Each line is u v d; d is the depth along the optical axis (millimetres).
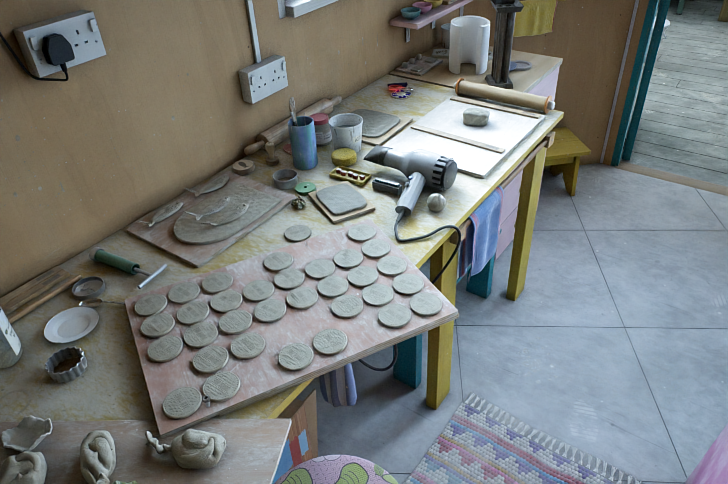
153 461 882
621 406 1820
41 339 1117
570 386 1891
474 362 1991
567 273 2341
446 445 1731
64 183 1256
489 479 1638
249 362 1020
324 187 1521
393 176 1550
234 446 897
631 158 3057
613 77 2758
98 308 1181
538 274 2344
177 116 1443
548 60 2185
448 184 1460
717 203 2688
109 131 1304
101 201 1344
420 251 1283
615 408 1815
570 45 2628
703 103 3553
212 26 1443
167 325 1095
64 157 1237
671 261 2371
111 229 1390
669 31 4651
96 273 1273
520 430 1767
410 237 1326
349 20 1875
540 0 2424
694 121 3365
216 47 1474
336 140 1634
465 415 1813
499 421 1797
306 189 1497
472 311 2191
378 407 1860
